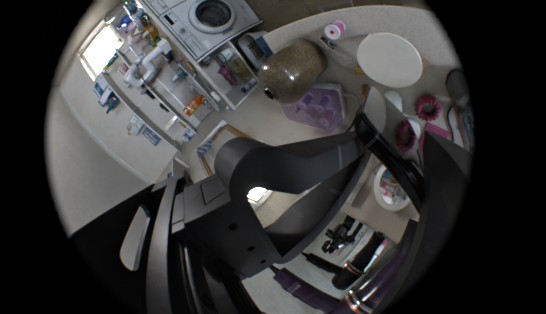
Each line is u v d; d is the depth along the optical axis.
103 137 0.843
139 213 0.824
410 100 0.170
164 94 1.266
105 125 0.839
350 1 0.140
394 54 0.107
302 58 0.268
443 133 0.094
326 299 0.083
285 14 0.826
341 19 0.174
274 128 0.736
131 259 0.339
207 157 0.959
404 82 0.123
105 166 0.748
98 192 0.476
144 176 1.326
